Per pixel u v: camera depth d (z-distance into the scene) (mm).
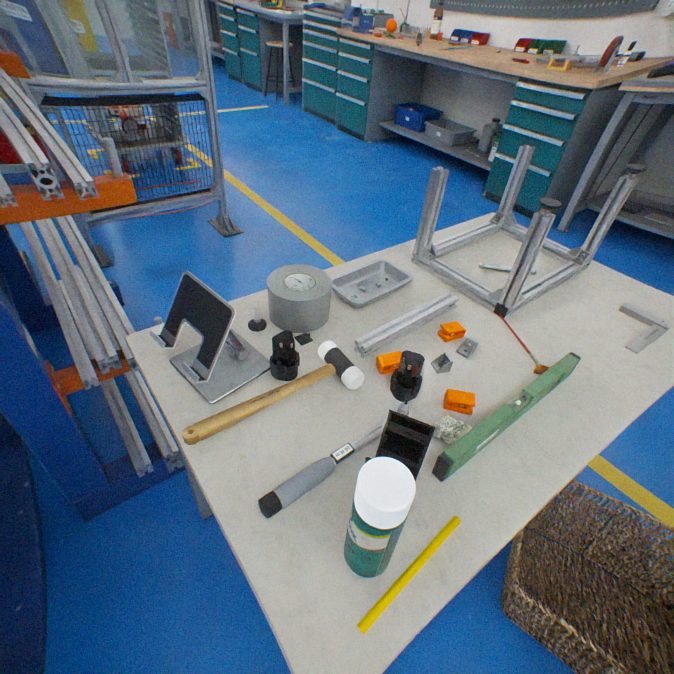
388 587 523
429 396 767
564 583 1228
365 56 3887
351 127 4376
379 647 477
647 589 1245
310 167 3669
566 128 2729
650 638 1174
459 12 3845
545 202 796
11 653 930
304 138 4281
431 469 653
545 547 1296
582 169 3108
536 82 2800
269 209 2981
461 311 973
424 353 854
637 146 3129
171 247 2497
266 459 646
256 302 946
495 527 590
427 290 1030
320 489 615
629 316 1004
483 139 3719
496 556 1273
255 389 751
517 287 906
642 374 852
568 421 745
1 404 903
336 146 4158
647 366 872
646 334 942
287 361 743
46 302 1848
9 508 1120
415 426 604
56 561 1193
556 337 924
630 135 3140
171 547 1229
